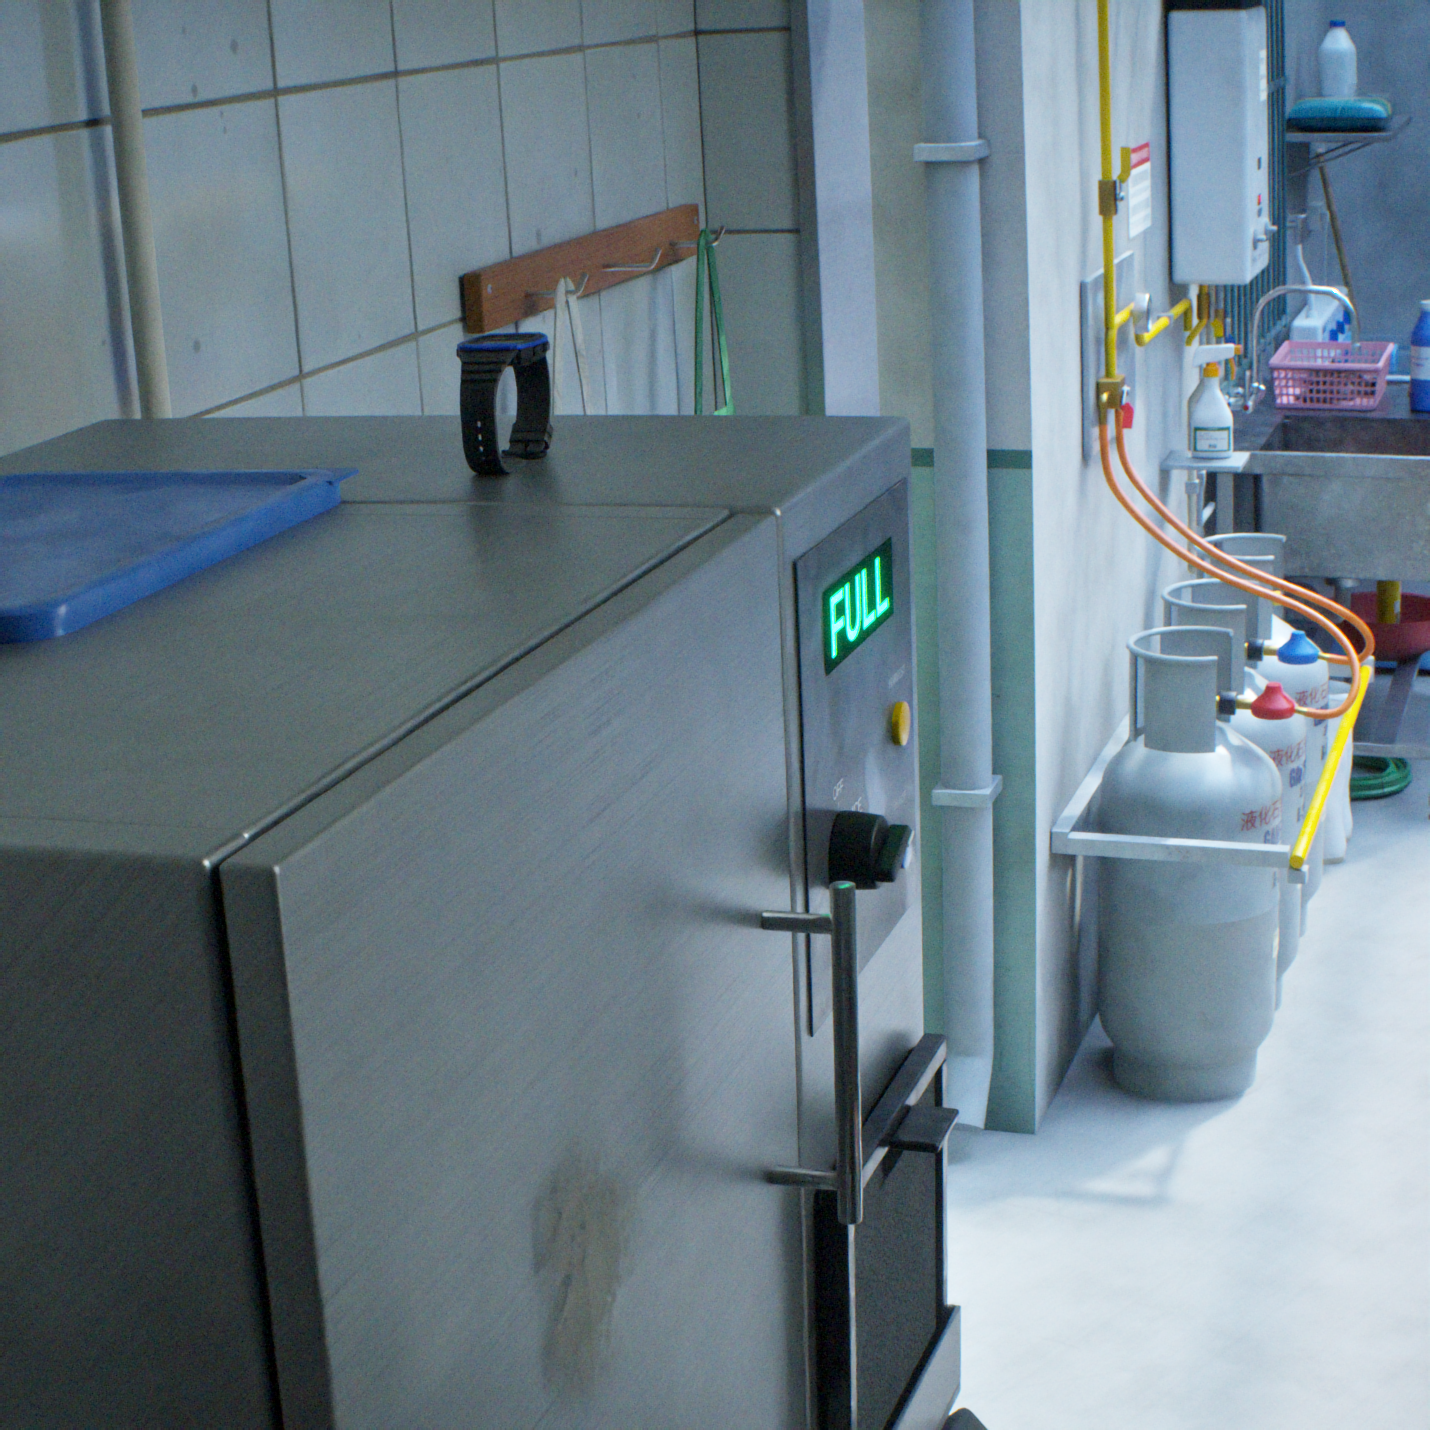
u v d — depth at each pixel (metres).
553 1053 1.010
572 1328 1.048
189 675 1.003
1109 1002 4.567
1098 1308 3.899
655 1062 1.119
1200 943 4.411
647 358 2.572
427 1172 0.910
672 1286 1.164
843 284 2.750
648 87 2.520
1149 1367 3.727
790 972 1.293
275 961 0.801
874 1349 1.456
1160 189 5.036
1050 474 4.198
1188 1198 4.207
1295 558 5.776
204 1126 0.830
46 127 1.582
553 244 2.330
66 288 1.617
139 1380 0.879
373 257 2.005
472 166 2.159
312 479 1.293
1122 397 4.469
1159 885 4.399
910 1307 1.527
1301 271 6.745
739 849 1.203
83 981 0.828
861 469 1.345
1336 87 6.995
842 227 2.733
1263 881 4.407
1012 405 4.043
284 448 1.464
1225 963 4.425
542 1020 0.997
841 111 2.703
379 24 1.979
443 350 2.136
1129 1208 4.192
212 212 1.774
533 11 2.248
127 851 0.808
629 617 1.051
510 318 2.205
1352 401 6.265
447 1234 0.930
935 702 4.267
